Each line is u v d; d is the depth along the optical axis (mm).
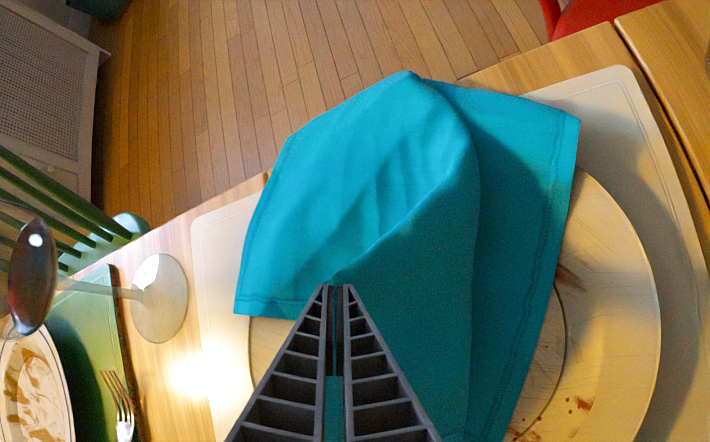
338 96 1222
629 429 155
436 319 181
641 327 164
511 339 199
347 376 107
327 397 154
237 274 285
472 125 212
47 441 344
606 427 161
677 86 196
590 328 179
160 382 305
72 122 1568
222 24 1523
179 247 322
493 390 197
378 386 107
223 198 312
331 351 127
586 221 185
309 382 104
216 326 284
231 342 276
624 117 202
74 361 350
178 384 297
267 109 1324
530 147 196
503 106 208
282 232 248
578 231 187
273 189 282
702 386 158
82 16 2046
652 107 201
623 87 205
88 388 334
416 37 1157
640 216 190
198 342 296
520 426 188
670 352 170
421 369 179
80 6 1754
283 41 1363
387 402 98
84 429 329
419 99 227
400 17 1193
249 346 244
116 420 312
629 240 174
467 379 192
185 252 318
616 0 502
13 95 1383
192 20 1618
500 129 205
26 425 367
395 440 88
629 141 199
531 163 196
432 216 176
